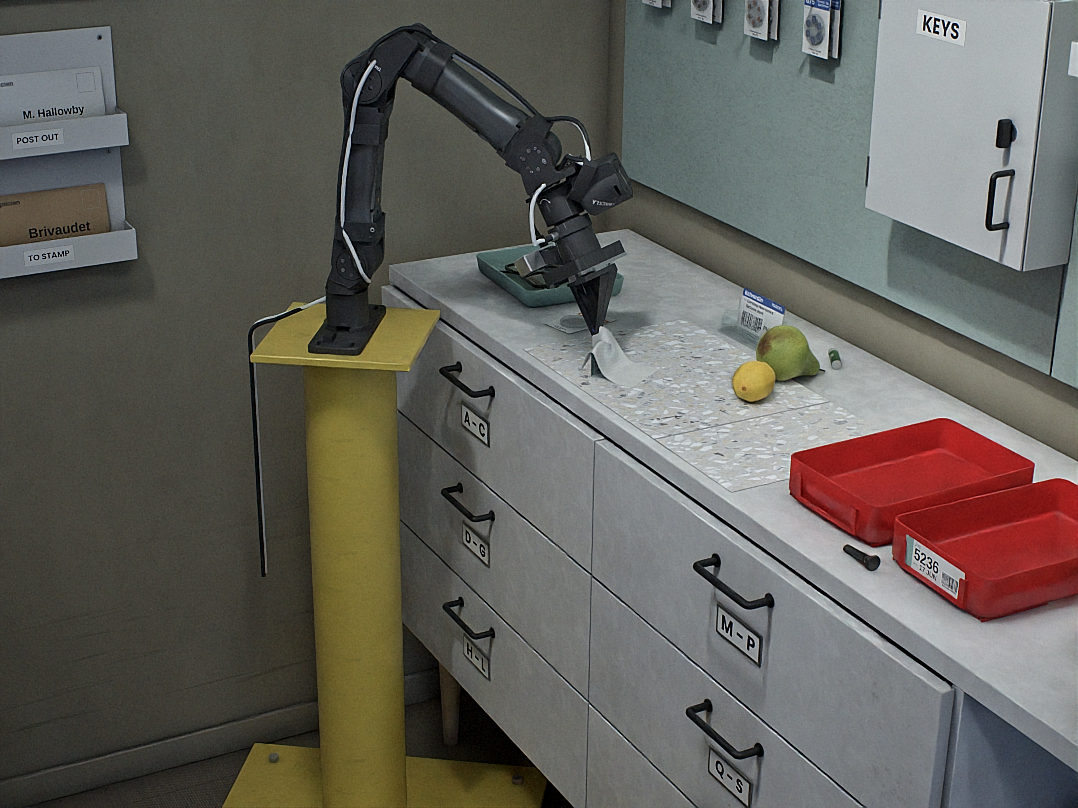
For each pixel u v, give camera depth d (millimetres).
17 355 2745
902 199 2268
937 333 2410
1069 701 1686
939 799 1813
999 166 2096
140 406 2874
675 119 2865
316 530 2639
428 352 2765
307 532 3107
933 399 2386
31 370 2764
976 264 2282
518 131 2378
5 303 2707
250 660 3143
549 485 2466
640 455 2257
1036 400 2258
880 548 1980
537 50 2993
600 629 2403
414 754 3181
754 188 2700
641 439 2253
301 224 2898
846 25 2432
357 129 2407
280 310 2934
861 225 2481
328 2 2787
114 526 2926
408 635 3288
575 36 3019
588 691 2473
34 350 2755
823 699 1947
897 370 2483
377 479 2595
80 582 2931
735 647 2096
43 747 3005
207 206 2810
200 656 3091
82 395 2819
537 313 2687
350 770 2775
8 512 2828
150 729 3093
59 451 2833
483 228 3064
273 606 3127
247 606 3101
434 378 2762
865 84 2418
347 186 2452
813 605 1933
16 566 2866
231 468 2992
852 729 1907
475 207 3042
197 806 3026
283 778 3085
